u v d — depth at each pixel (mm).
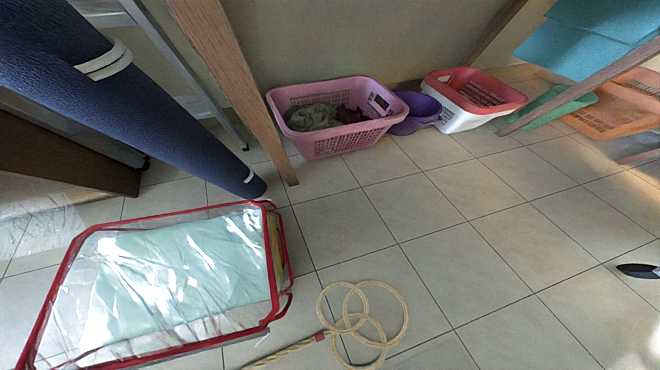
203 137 289
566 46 597
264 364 376
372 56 686
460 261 506
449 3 577
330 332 404
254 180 513
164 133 226
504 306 449
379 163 699
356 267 493
